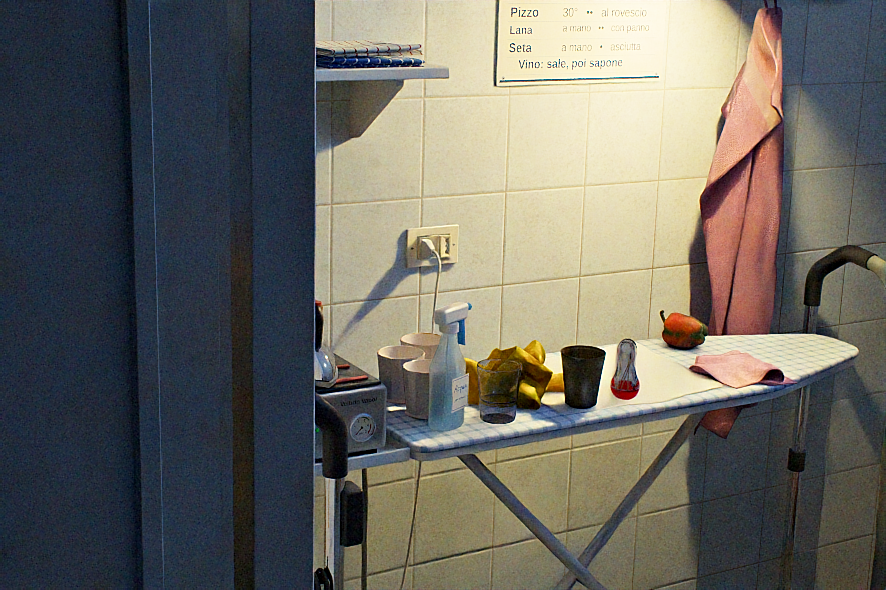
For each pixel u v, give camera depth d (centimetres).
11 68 77.5
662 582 333.5
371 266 273.6
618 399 256.1
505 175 284.6
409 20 265.6
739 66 309.2
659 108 300.6
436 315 232.8
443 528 297.1
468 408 249.0
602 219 299.7
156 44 81.3
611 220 301.0
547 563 314.0
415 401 241.7
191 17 82.0
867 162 336.0
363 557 258.5
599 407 251.2
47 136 79.3
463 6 270.8
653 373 272.8
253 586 93.3
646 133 300.4
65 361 82.9
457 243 281.5
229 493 91.1
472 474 297.7
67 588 86.2
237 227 92.2
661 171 304.9
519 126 283.6
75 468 84.7
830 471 354.5
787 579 345.8
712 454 332.3
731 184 303.2
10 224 79.4
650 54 295.5
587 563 281.3
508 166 284.5
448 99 273.8
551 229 293.5
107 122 80.9
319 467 222.6
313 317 89.9
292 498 92.5
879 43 329.0
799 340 299.5
